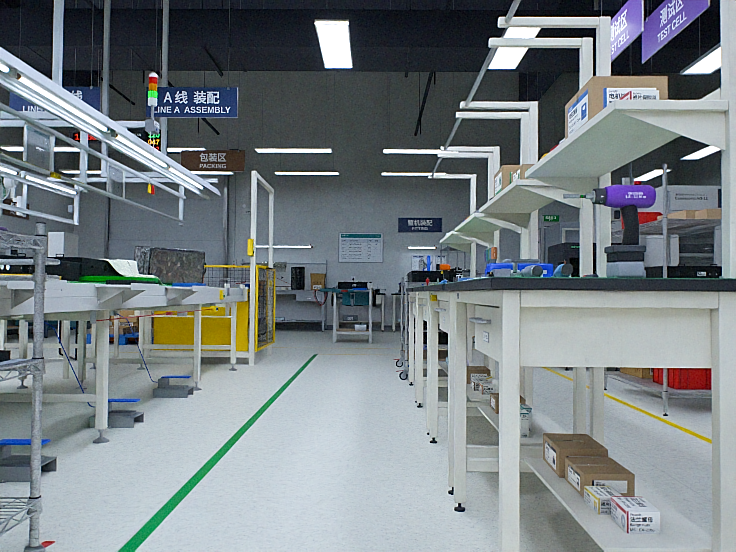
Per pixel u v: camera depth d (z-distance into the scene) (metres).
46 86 3.509
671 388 4.589
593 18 2.479
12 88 3.407
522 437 2.760
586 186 2.475
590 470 1.982
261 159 14.287
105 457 3.181
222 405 4.659
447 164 14.236
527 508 2.478
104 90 7.471
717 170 12.459
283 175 14.272
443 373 6.626
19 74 3.413
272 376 6.278
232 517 2.352
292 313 14.189
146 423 4.004
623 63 8.553
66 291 2.990
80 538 2.141
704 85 12.980
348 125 14.284
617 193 1.580
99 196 14.307
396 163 14.250
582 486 1.962
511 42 2.686
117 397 4.968
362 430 3.854
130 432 3.746
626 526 1.665
